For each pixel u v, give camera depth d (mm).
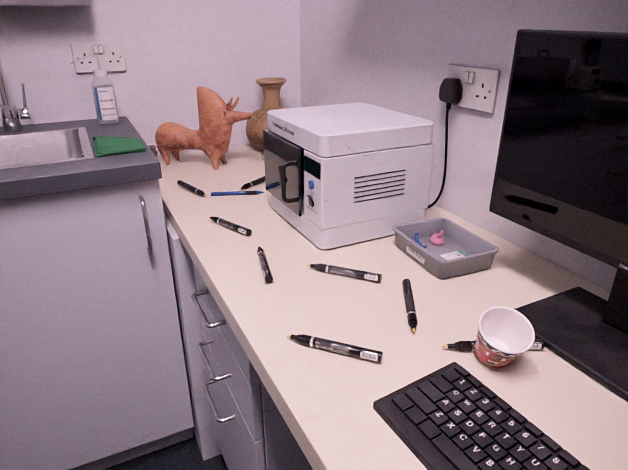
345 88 1474
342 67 1466
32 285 1032
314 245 975
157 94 1544
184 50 1531
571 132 664
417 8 1116
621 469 488
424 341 686
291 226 1064
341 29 1431
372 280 834
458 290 814
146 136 1578
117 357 1189
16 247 989
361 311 756
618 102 599
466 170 1072
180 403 1329
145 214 1047
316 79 1633
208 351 1169
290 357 654
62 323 1093
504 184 790
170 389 1296
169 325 1221
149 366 1240
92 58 1416
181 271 1136
